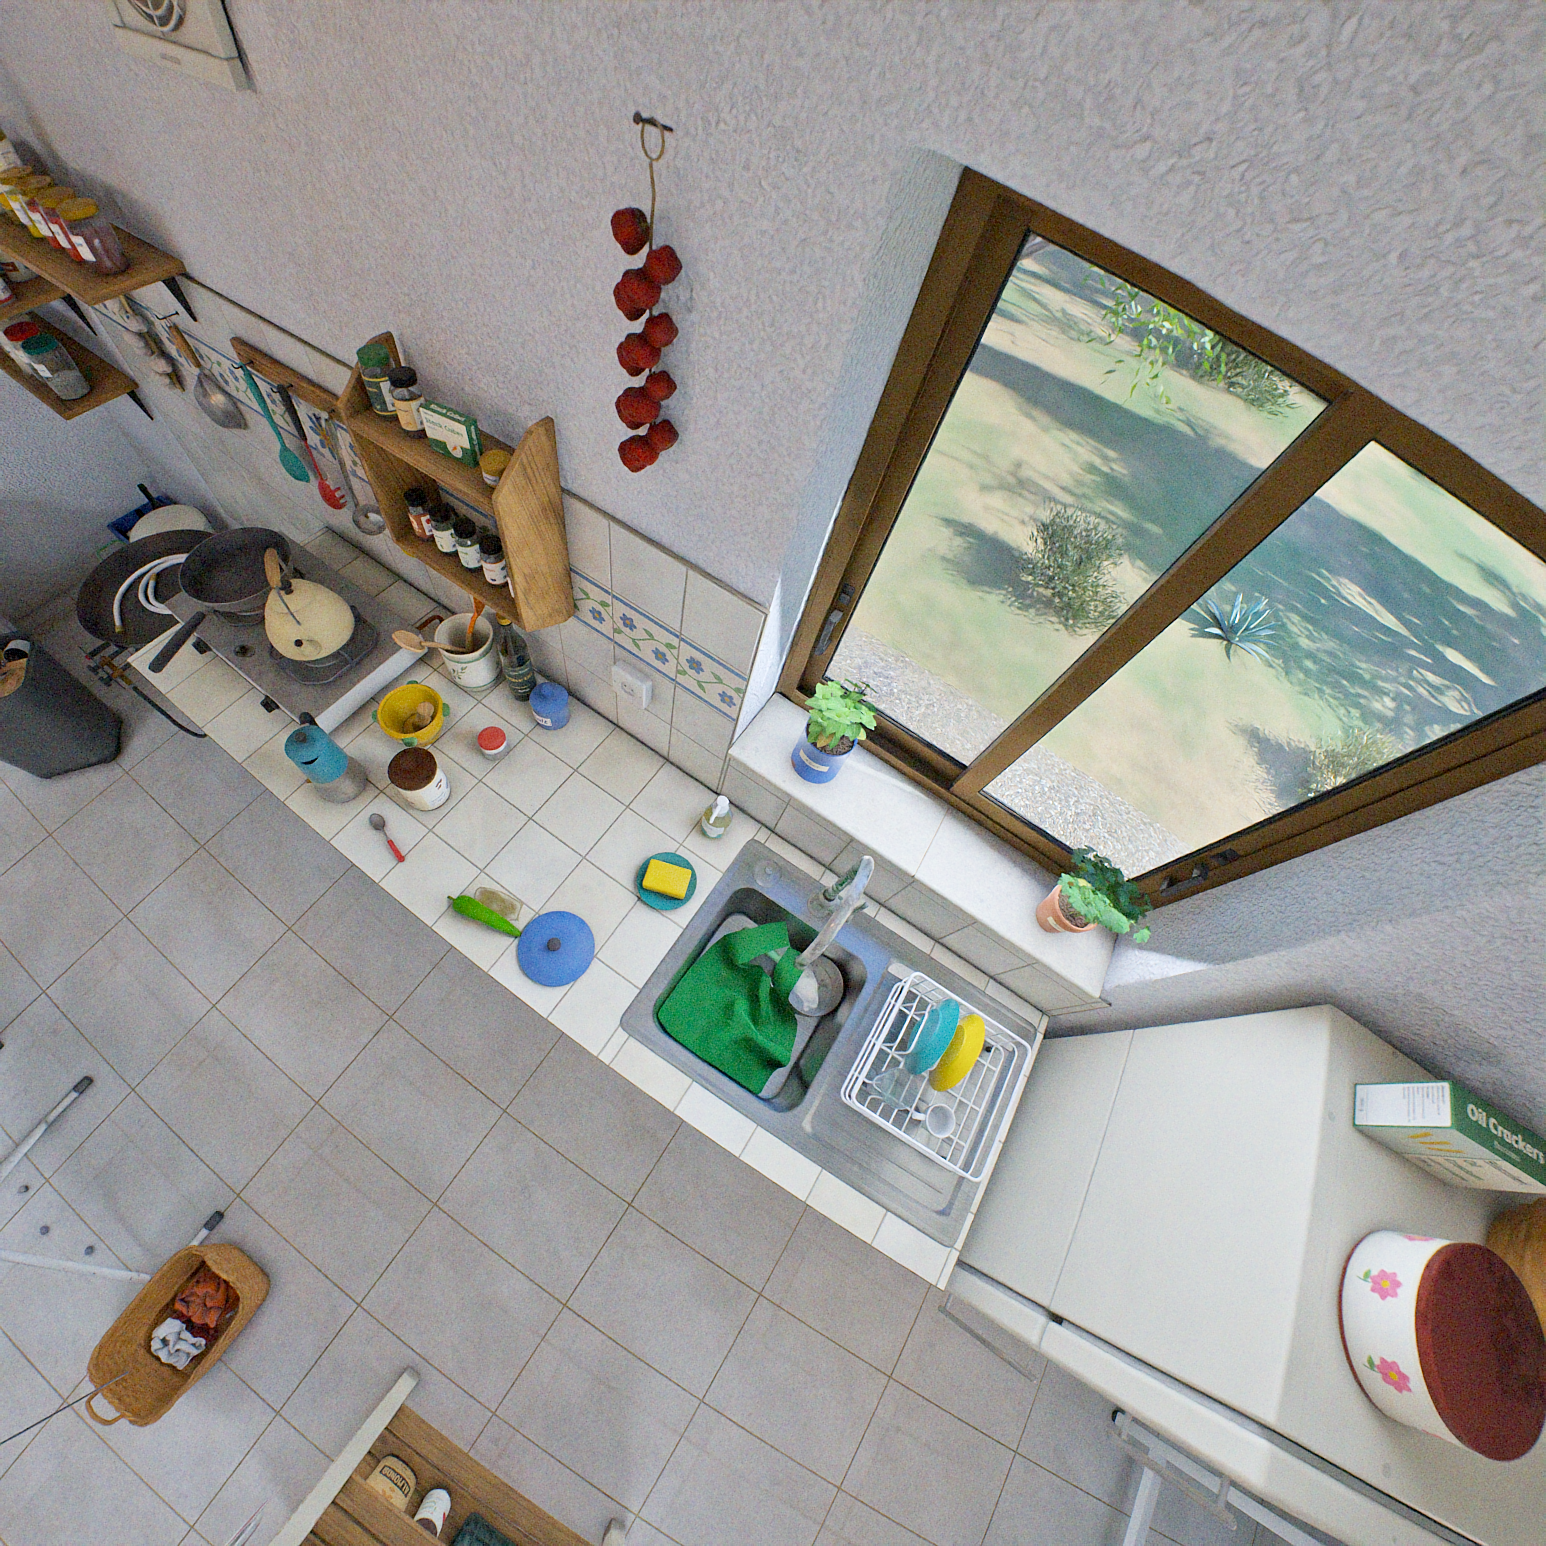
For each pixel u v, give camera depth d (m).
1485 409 0.320
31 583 2.134
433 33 0.484
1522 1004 0.602
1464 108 0.241
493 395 0.839
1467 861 0.590
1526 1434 0.437
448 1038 1.842
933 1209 1.094
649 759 1.422
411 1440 1.252
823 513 0.813
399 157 0.609
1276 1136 0.704
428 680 1.403
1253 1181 0.694
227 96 0.651
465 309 0.739
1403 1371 0.483
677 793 1.396
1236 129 0.299
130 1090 1.570
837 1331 1.666
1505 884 0.536
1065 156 0.353
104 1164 1.471
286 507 1.635
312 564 1.384
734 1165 1.837
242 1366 1.343
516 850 1.261
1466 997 0.646
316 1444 1.303
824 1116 1.139
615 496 0.865
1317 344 0.351
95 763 1.948
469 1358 1.468
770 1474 1.464
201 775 2.044
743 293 0.545
